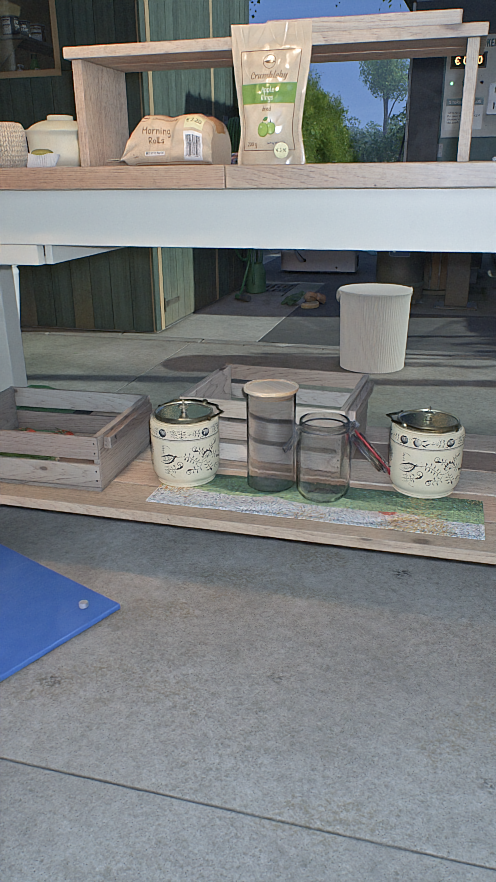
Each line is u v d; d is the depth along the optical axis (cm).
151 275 373.4
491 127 396.7
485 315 421.1
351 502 139.5
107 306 386.3
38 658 126.0
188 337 373.4
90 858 89.4
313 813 95.3
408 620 135.9
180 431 141.6
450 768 102.2
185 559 158.2
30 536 169.0
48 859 89.3
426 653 126.6
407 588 146.3
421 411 146.5
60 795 98.5
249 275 502.4
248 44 104.6
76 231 120.5
